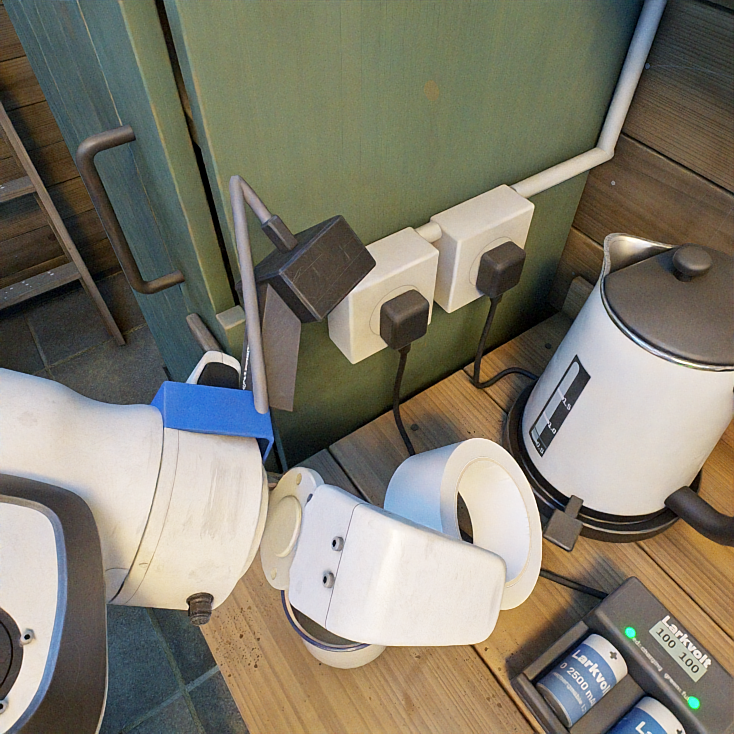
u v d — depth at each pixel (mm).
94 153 371
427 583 226
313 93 330
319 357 508
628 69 468
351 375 559
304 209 384
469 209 469
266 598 471
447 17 348
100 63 367
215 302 424
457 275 475
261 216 279
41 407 215
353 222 420
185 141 329
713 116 449
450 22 352
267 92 313
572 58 439
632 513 478
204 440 250
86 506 201
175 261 479
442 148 422
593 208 590
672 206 514
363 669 438
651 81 478
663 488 451
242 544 241
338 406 584
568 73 448
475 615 236
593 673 395
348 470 545
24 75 1467
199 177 349
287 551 287
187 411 254
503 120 441
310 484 291
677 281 384
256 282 288
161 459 232
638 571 484
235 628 457
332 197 392
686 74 451
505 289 488
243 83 302
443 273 485
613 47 459
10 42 1404
